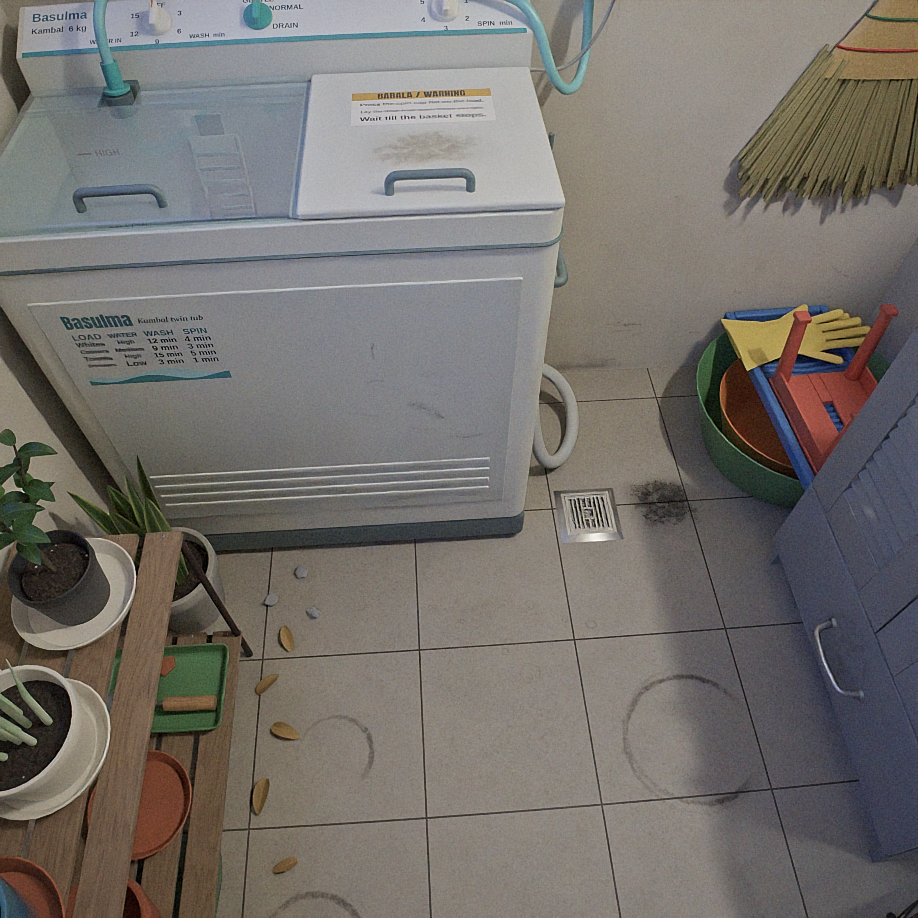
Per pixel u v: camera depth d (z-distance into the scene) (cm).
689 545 152.6
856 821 120.6
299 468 127.5
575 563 150.2
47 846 78.8
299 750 128.3
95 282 92.6
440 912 113.4
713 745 128.4
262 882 115.9
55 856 78.2
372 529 146.5
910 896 113.7
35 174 104.5
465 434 123.1
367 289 96.4
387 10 104.9
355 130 97.5
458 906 113.9
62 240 87.1
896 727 106.3
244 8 104.3
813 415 147.5
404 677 136.1
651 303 165.2
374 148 94.9
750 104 127.7
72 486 123.2
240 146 114.1
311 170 92.0
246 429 118.1
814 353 155.4
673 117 129.0
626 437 169.6
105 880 76.8
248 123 112.1
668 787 124.3
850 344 156.6
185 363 105.1
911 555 101.3
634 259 154.7
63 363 103.3
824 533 124.4
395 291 97.1
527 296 99.7
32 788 74.5
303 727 130.7
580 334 171.7
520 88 104.4
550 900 114.3
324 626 142.2
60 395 109.7
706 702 133.0
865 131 129.1
